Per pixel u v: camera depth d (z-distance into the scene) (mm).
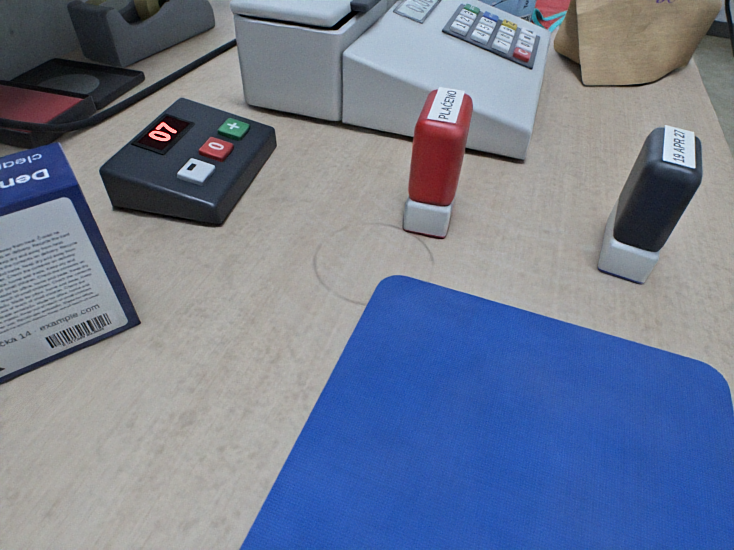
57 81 462
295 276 291
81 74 474
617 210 300
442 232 316
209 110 376
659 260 314
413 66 386
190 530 190
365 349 250
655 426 225
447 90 299
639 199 266
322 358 250
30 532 186
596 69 501
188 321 264
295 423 224
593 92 495
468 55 429
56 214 199
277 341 257
